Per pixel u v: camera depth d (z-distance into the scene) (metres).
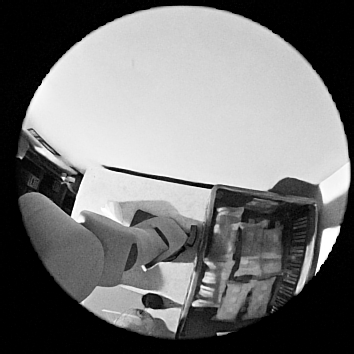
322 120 0.140
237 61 0.125
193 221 0.426
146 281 0.355
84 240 0.065
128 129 0.294
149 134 0.299
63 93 0.197
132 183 0.485
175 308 0.312
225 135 0.253
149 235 0.224
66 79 0.164
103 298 0.317
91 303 0.299
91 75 0.165
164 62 0.146
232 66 0.133
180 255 0.388
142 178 0.490
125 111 0.243
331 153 0.186
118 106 0.232
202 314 0.288
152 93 0.198
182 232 0.323
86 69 0.152
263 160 0.291
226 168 0.362
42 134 0.385
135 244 0.159
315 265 0.207
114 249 0.114
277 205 0.341
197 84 0.171
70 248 0.053
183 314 0.199
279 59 0.099
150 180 0.486
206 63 0.138
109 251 0.110
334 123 0.129
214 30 0.094
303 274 0.208
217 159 0.334
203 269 0.356
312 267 0.215
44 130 0.352
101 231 0.111
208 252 0.376
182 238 0.299
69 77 0.161
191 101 0.201
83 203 0.465
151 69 0.158
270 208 0.377
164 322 0.285
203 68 0.146
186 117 0.234
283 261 0.331
